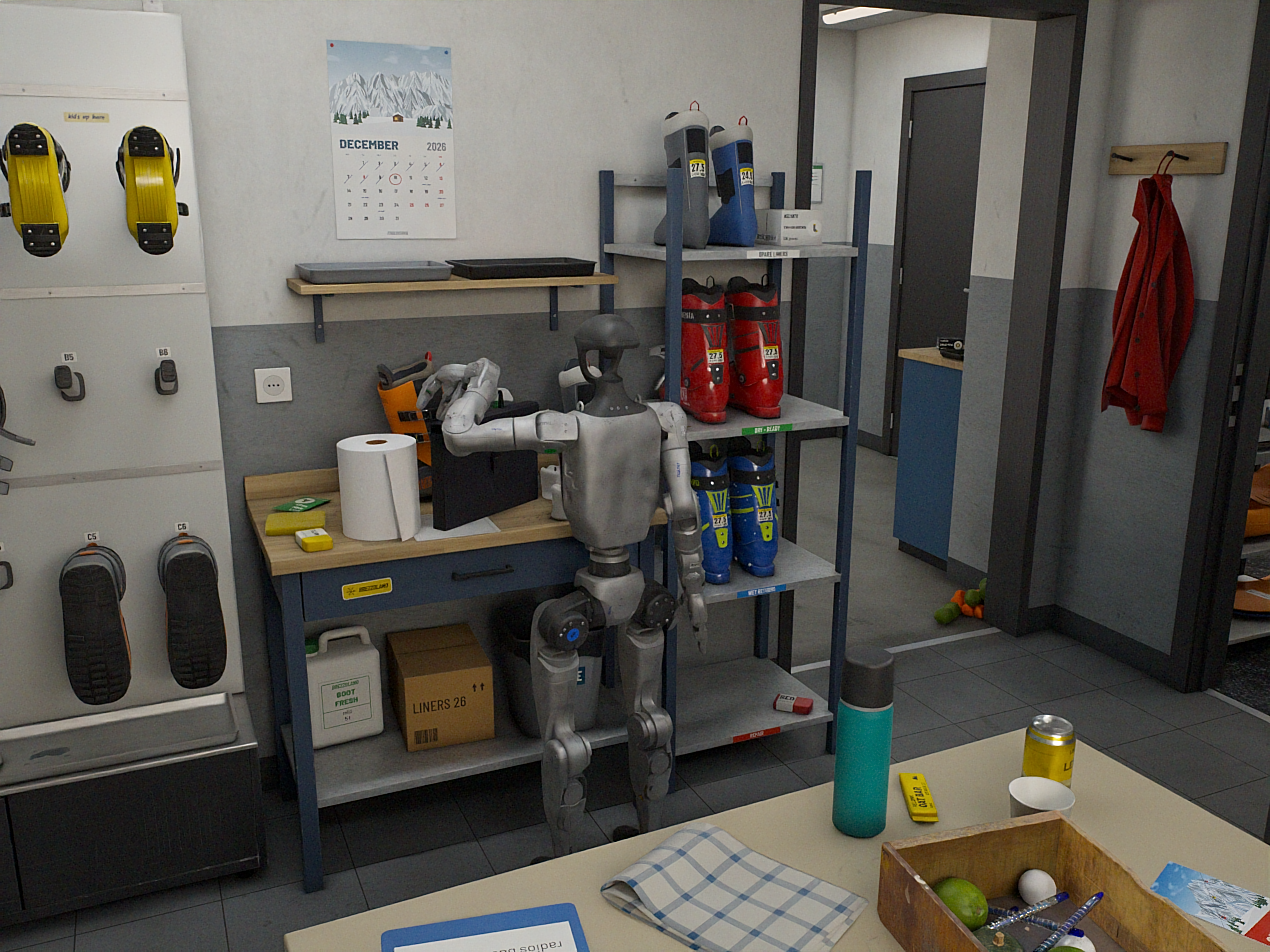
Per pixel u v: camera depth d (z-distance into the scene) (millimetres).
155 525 2558
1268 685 3624
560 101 2867
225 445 2722
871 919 1306
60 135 2301
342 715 2743
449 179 2795
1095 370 3772
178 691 2669
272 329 2704
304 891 2550
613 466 2279
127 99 2335
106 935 2399
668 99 2988
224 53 2522
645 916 1304
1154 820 1513
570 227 2958
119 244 2393
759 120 3114
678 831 1459
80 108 2304
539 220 2918
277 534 2466
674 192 2564
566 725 2461
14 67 2240
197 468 2565
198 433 2550
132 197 2046
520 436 2227
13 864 2330
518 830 2793
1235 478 3395
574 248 2976
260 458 2764
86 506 2488
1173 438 3513
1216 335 3321
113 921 2444
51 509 2459
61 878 2390
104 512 2506
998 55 4035
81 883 2411
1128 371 3421
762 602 3450
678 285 2623
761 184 3130
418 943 1258
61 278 2362
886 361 6638
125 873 2446
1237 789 2996
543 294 2970
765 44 3067
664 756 2584
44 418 2411
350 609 2426
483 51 2758
